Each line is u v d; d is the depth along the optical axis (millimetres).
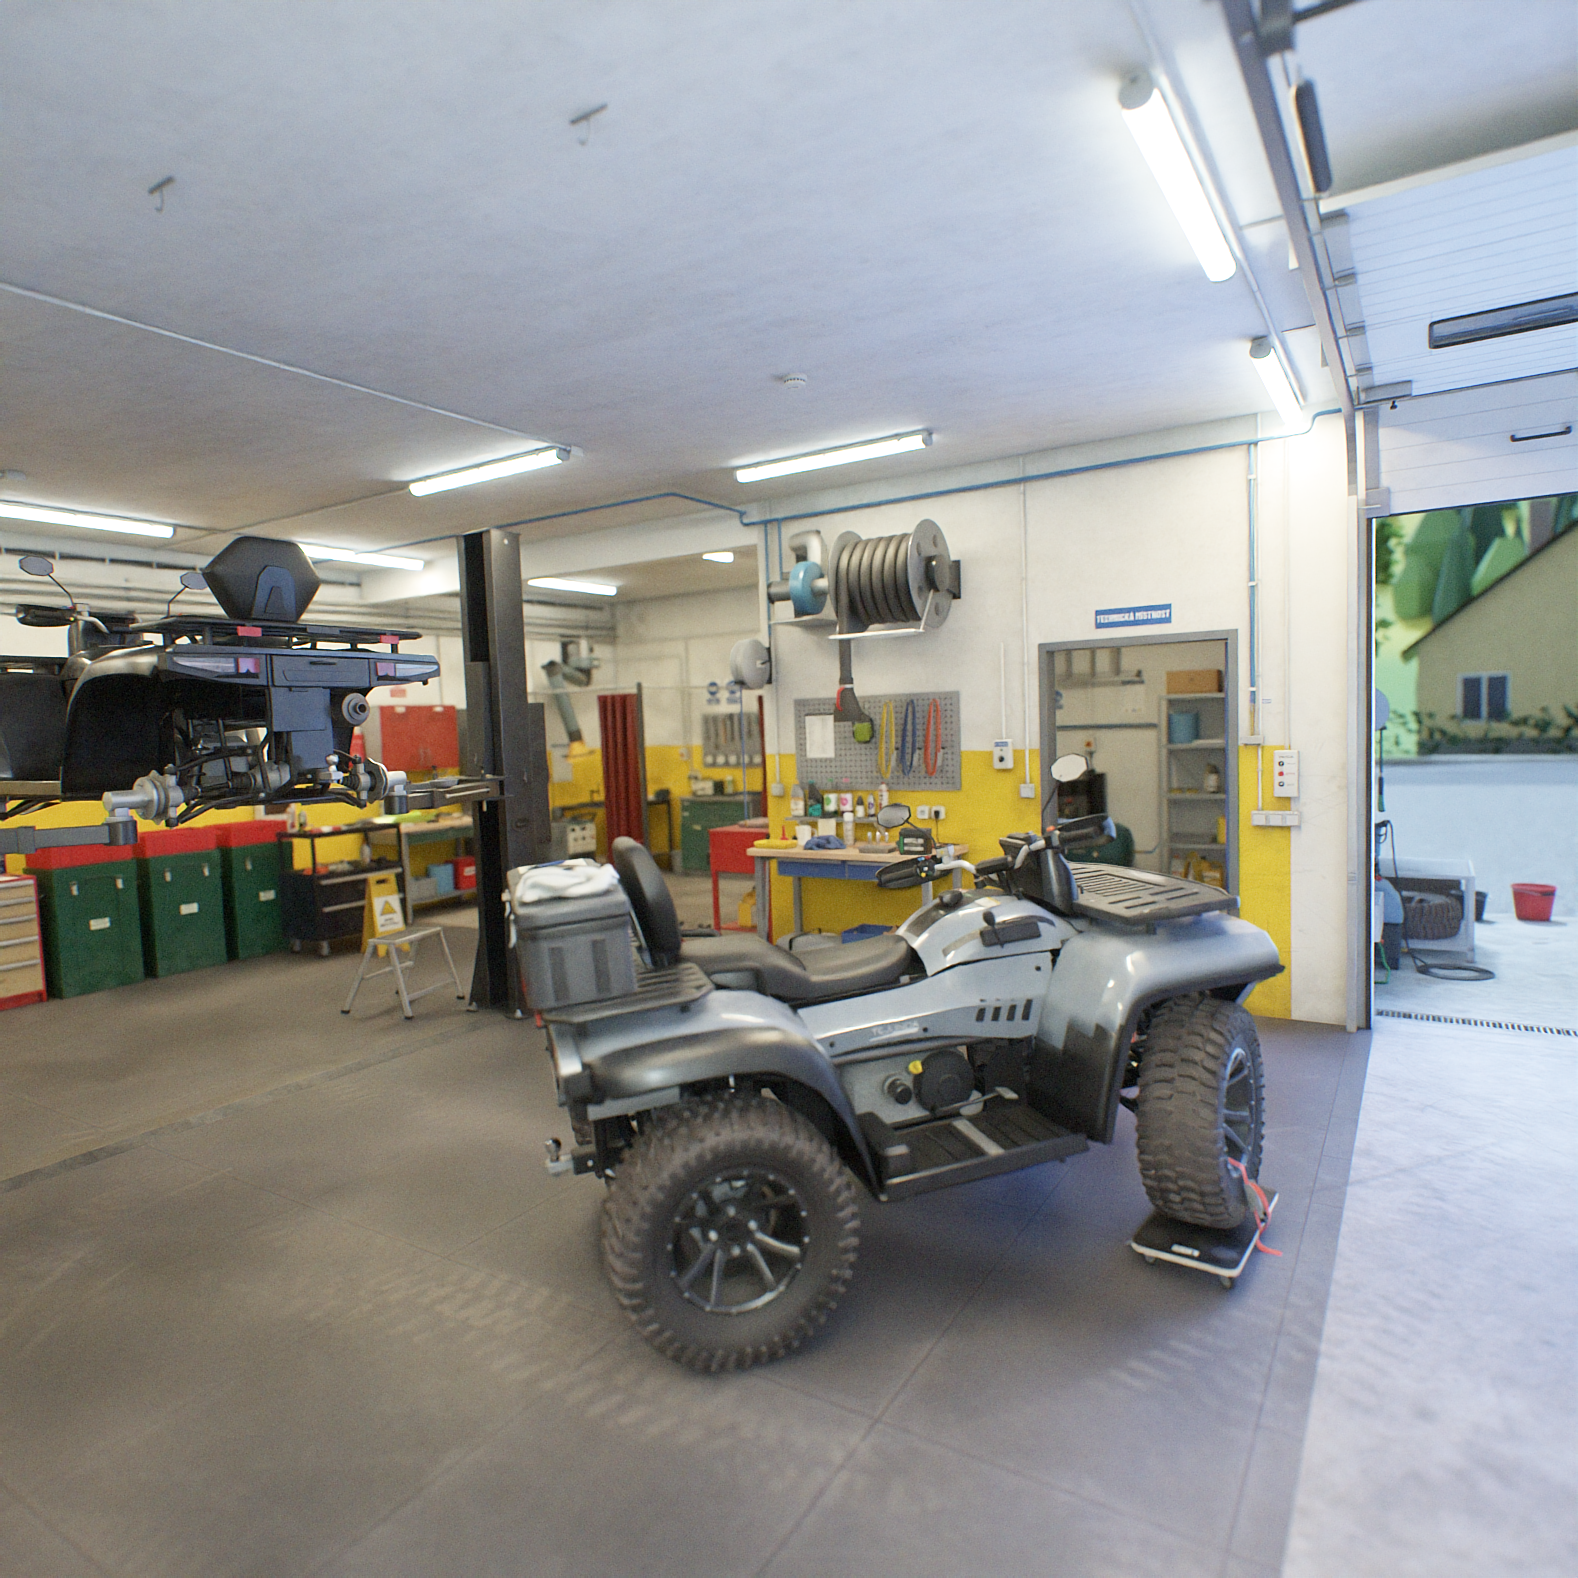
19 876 6770
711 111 2527
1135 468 5656
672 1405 2530
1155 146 2613
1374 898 5770
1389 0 2217
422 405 4641
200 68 2295
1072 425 5411
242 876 7898
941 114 2575
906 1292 2990
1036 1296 2944
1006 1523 2122
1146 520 5647
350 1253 3336
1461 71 2478
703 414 4982
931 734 6421
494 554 5882
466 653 6044
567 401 4710
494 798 5782
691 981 2802
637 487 6442
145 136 2543
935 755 6341
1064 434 5581
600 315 3746
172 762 4209
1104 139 2715
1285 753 5302
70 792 3988
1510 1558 1990
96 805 7529
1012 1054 3236
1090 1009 3013
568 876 2756
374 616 9504
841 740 6771
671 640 11827
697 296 3612
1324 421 5152
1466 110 2643
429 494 6423
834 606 6045
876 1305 2929
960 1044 3206
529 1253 3294
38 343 3812
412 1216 3577
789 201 2977
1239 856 5524
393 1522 2186
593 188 2866
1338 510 5149
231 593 4030
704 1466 2317
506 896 3002
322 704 4037
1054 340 4167
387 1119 4495
